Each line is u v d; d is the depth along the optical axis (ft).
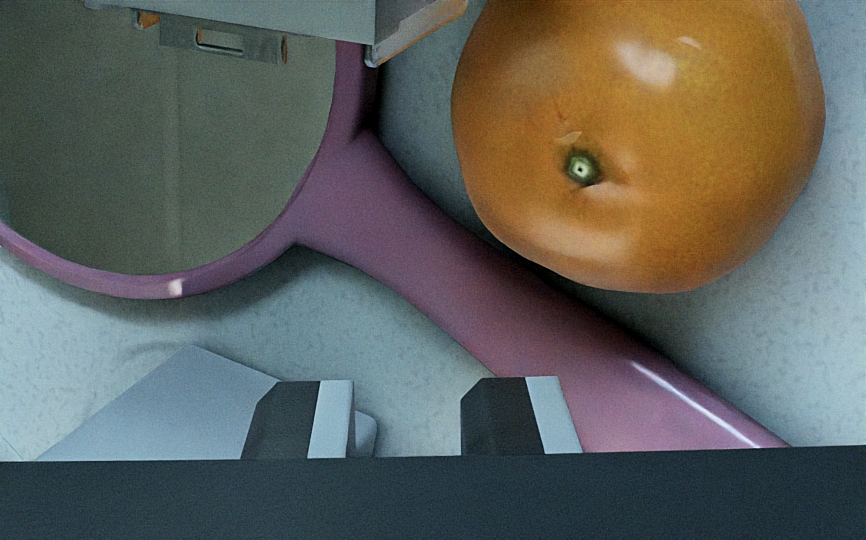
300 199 1.167
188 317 1.282
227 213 1.198
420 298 1.159
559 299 1.135
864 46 1.030
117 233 1.239
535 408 0.546
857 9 1.024
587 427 1.143
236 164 1.183
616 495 0.358
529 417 0.536
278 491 0.362
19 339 1.352
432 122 1.155
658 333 1.143
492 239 1.167
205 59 1.165
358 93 1.130
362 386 1.244
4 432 1.390
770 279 1.101
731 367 1.131
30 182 1.254
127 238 1.238
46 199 1.254
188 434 1.181
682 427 1.117
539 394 0.562
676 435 1.120
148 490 0.363
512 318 1.138
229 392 1.234
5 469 0.373
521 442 0.510
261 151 1.172
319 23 0.688
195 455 1.162
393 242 1.152
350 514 0.352
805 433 1.127
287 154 1.165
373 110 1.169
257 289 1.251
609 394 1.129
